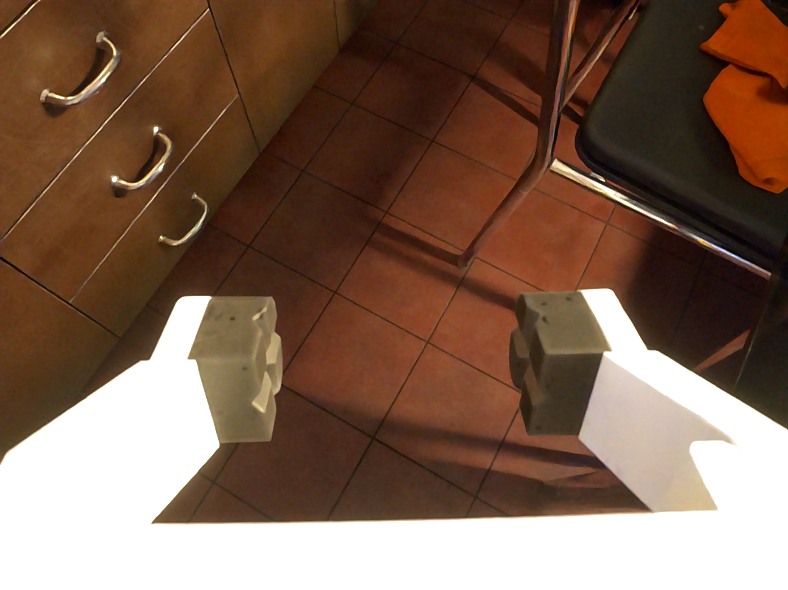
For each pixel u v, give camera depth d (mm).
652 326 1063
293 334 1056
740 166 652
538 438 990
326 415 1003
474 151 1200
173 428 77
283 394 1016
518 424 998
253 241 1124
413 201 1157
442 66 1282
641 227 1137
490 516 944
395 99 1248
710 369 1034
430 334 1057
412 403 1011
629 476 81
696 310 1075
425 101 1247
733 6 748
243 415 85
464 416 1003
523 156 1196
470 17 1335
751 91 690
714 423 66
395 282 1094
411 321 1066
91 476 61
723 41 722
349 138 1211
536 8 1347
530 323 88
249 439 88
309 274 1099
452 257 1113
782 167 638
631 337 81
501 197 1161
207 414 83
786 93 692
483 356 1042
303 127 1221
